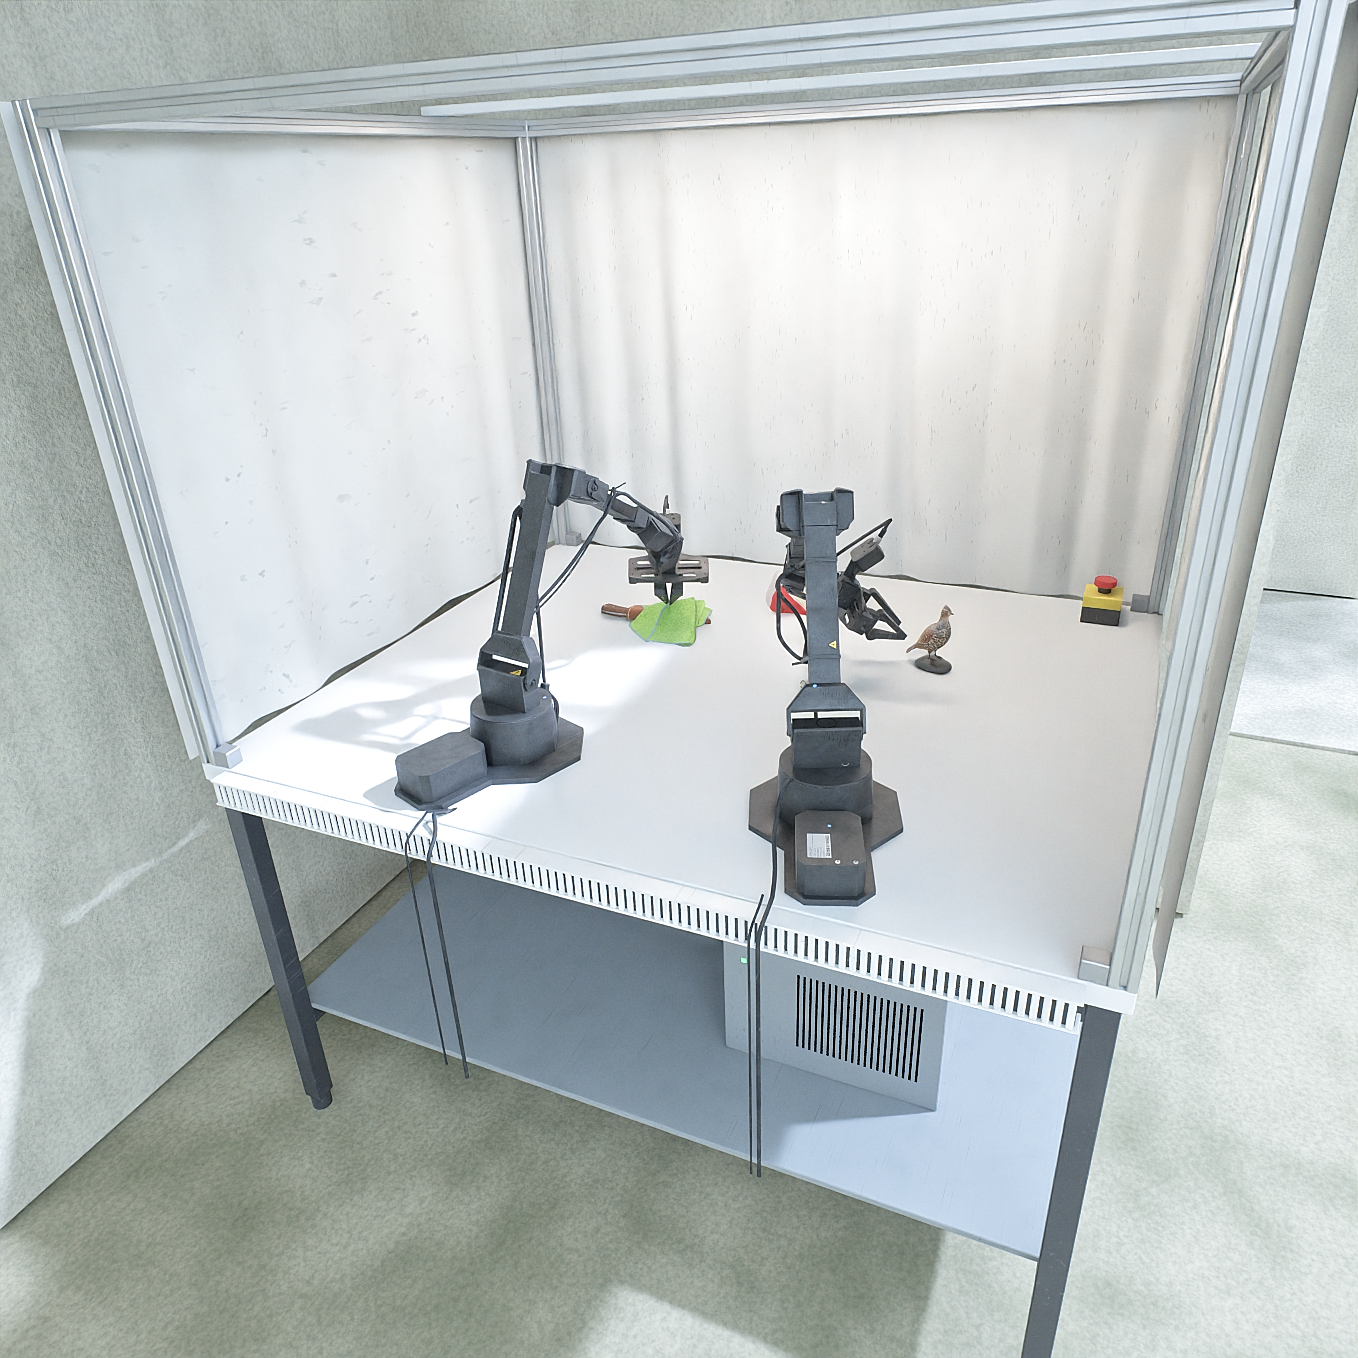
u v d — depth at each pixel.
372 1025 1.785
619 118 1.971
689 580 1.890
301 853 2.224
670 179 2.018
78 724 1.697
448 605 2.564
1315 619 3.696
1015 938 1.159
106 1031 1.840
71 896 1.735
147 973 1.902
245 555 1.619
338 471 1.785
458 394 2.046
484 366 2.129
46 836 1.676
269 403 1.627
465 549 2.159
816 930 1.189
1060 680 1.724
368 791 1.492
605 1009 1.794
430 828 1.406
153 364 1.422
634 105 2.062
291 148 1.584
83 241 1.260
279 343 1.630
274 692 1.722
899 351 1.989
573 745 1.571
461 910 2.051
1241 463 0.824
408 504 1.974
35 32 1.467
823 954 1.189
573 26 2.047
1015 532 2.036
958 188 1.821
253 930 2.130
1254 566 1.941
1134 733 1.558
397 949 1.954
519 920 2.017
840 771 1.337
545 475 1.486
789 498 1.362
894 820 1.360
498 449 2.216
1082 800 1.402
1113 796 1.407
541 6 2.056
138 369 1.398
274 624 1.691
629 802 1.440
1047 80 1.755
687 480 2.277
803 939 1.192
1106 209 1.749
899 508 2.130
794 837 1.334
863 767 1.344
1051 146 1.737
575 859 1.330
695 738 1.595
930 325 1.941
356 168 1.718
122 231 1.351
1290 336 0.822
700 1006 1.791
